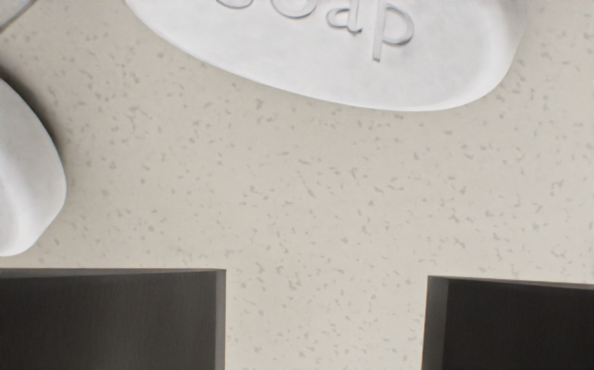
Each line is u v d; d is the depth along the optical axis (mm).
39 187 361
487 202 343
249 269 384
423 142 340
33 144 364
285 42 306
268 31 305
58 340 64
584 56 311
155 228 387
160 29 308
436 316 109
